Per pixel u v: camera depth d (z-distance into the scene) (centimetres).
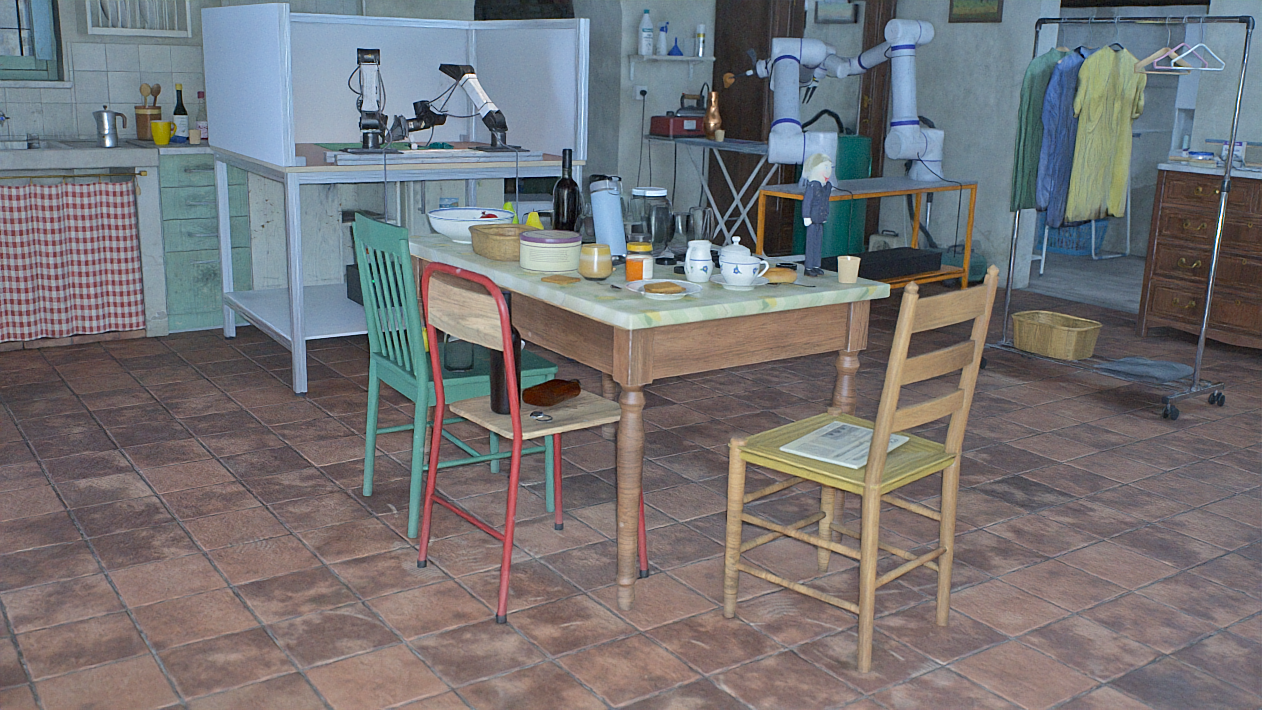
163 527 334.2
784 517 355.6
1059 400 492.7
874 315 649.7
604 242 320.9
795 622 289.1
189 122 591.9
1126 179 508.2
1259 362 568.1
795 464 268.2
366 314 349.6
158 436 411.6
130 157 523.3
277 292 547.3
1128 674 269.1
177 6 568.6
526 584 305.2
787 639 280.4
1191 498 382.2
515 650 271.1
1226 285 575.2
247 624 279.5
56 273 516.2
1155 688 263.1
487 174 486.9
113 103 569.9
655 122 729.0
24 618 279.1
